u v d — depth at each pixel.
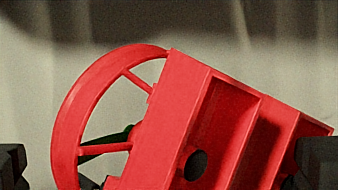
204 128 0.100
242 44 0.138
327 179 0.096
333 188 0.096
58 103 0.134
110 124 0.136
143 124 0.090
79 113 0.086
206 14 0.137
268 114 0.110
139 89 0.136
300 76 0.140
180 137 0.082
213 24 0.137
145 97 0.137
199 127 0.100
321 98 0.141
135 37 0.136
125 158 0.137
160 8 0.136
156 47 0.099
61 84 0.134
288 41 0.140
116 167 0.137
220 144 0.098
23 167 0.109
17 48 0.133
